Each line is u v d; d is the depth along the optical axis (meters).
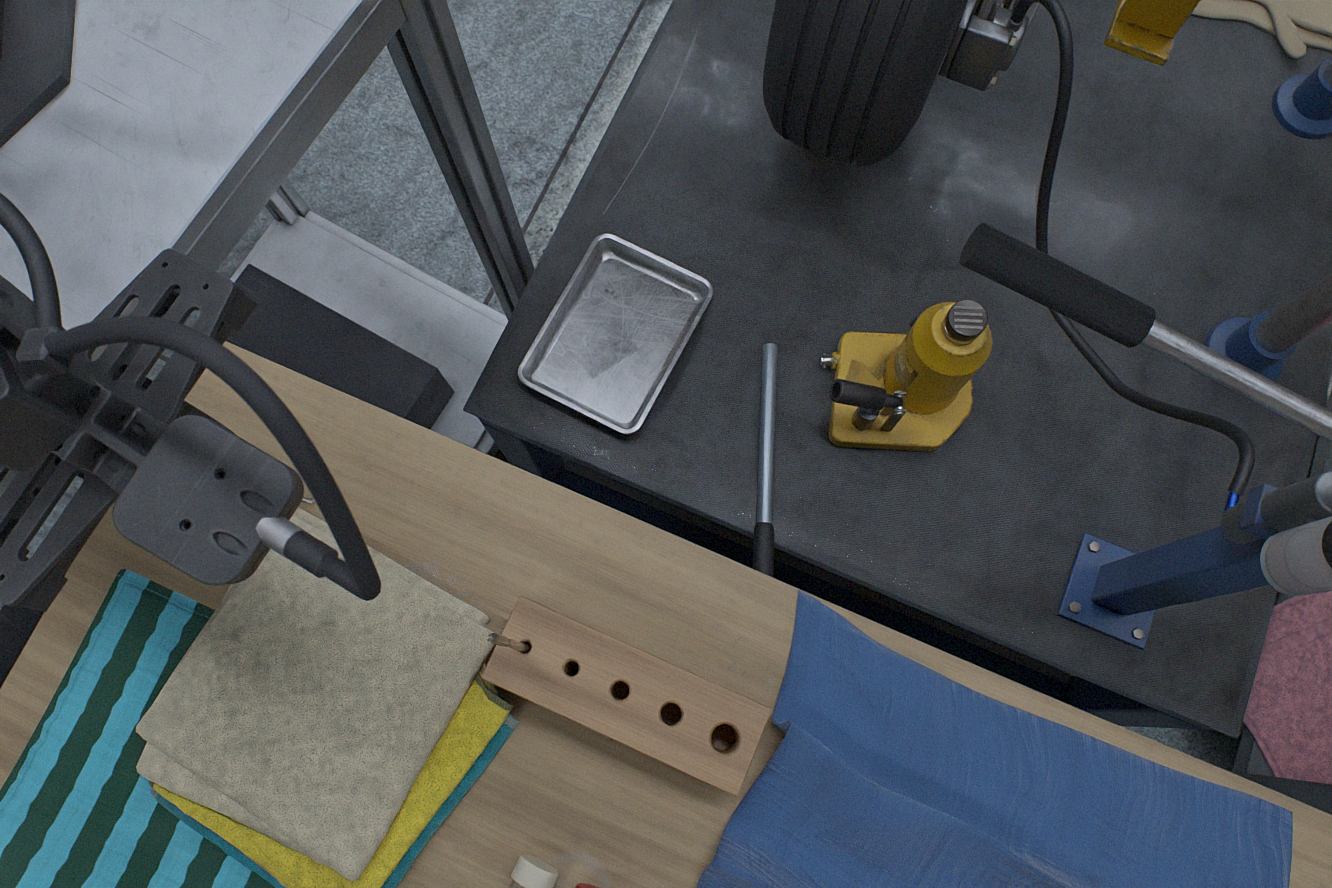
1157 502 0.977
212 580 0.312
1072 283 0.488
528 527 0.543
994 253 0.486
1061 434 0.999
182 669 0.506
